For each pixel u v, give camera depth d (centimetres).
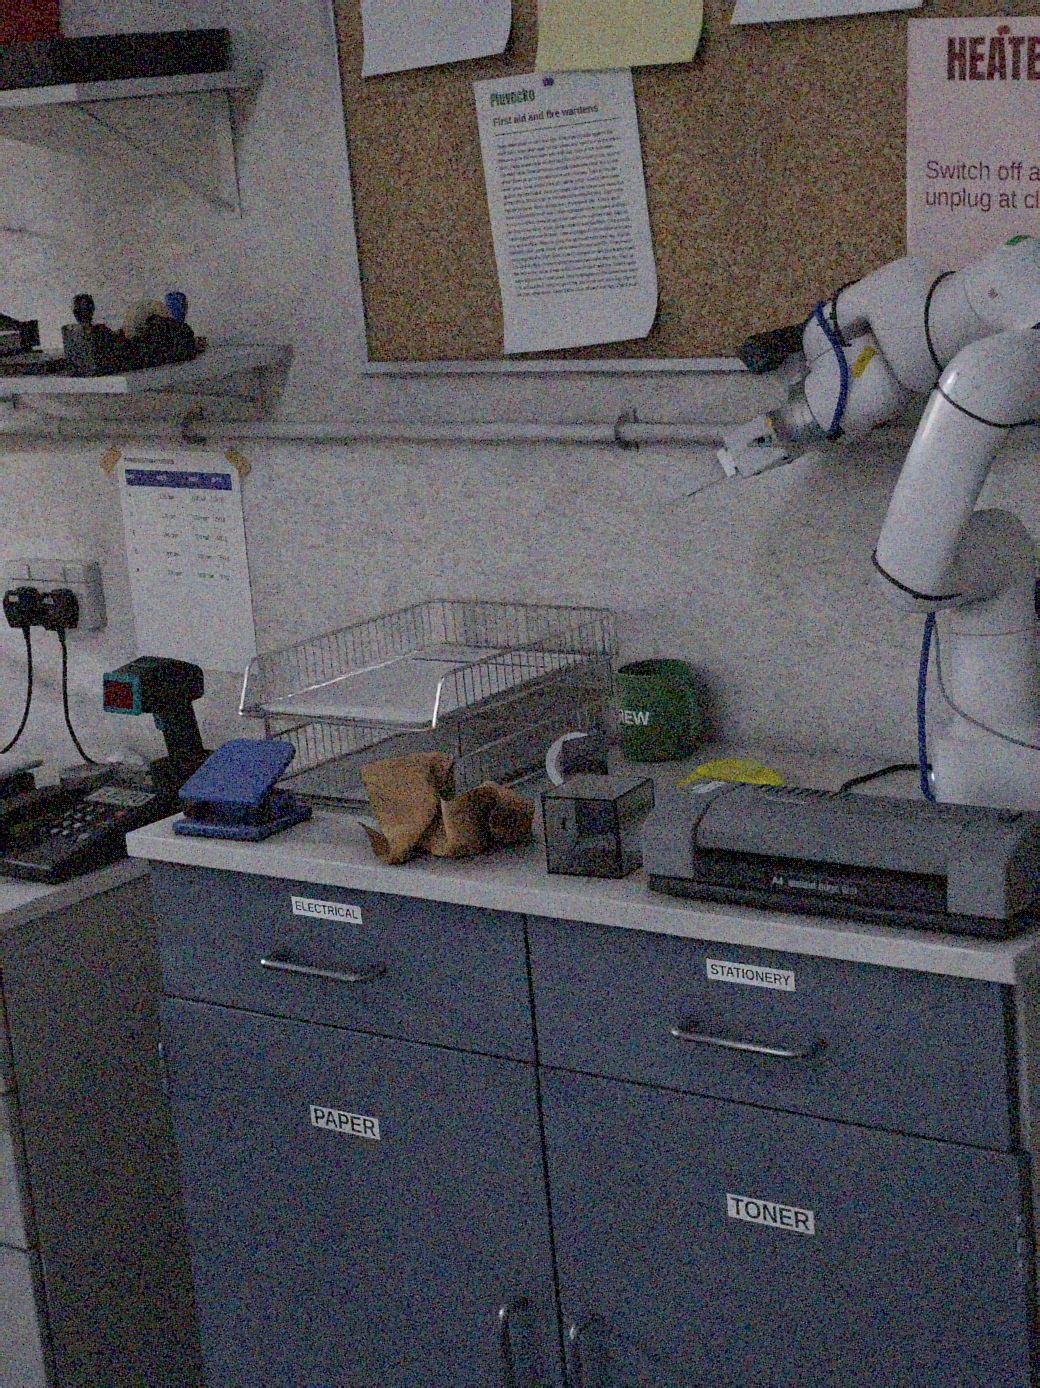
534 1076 250.0
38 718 359.9
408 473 310.4
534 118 286.2
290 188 311.1
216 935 272.2
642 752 284.2
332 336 312.5
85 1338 301.2
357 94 300.3
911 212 261.7
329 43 300.2
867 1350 233.7
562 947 244.5
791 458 261.0
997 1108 220.0
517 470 300.6
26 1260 293.8
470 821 253.2
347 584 320.2
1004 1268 223.0
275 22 306.6
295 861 261.3
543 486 298.9
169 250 325.0
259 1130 274.8
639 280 283.1
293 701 282.7
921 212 261.0
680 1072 239.5
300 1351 279.0
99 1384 303.5
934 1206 225.8
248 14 308.7
